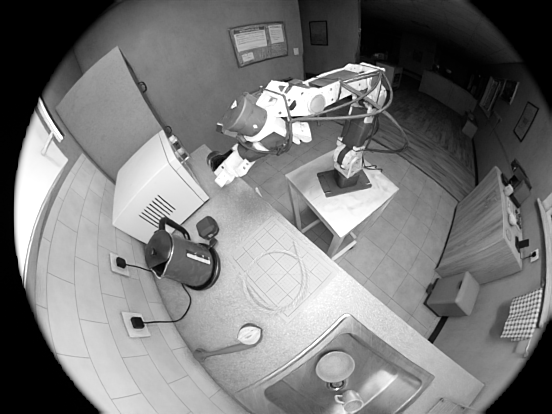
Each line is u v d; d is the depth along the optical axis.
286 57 1.546
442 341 0.639
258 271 0.489
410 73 4.490
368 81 0.249
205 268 0.438
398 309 1.051
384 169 1.791
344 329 0.376
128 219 0.378
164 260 0.305
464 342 0.411
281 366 0.333
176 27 0.468
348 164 0.495
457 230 1.079
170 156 0.431
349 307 0.409
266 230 0.556
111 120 0.359
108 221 0.384
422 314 0.969
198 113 1.415
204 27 0.654
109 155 0.453
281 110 0.218
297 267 0.485
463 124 2.243
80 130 0.209
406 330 0.336
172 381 0.176
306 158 1.980
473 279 0.646
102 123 0.319
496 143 0.949
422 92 3.581
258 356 0.354
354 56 1.931
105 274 0.245
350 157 0.473
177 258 0.337
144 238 0.471
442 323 0.813
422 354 0.271
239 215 0.600
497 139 0.910
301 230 1.234
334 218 0.572
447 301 0.724
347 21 1.298
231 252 0.531
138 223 0.421
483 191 0.810
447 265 0.962
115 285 0.264
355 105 0.378
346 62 2.156
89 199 0.292
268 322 0.411
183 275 0.363
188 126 1.432
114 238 0.381
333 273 0.464
